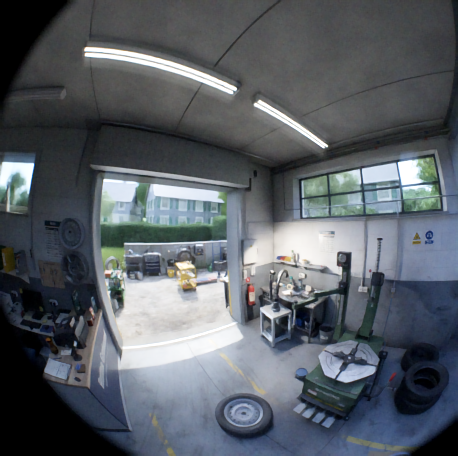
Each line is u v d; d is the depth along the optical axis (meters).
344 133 2.112
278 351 1.982
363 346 1.194
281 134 2.267
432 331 1.041
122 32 0.340
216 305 3.581
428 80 0.711
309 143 2.534
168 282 4.626
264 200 3.592
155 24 0.424
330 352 1.249
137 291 3.397
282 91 1.366
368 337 1.416
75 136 1.039
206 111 1.621
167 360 1.385
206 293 4.248
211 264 6.908
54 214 0.830
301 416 0.675
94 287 1.165
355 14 0.429
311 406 0.796
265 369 1.558
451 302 0.969
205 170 2.360
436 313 1.107
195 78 1.006
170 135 2.027
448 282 1.105
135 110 1.278
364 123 1.773
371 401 0.618
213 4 0.416
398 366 0.989
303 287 2.933
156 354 1.425
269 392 1.106
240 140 2.431
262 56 0.930
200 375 1.278
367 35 0.571
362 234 2.259
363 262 2.166
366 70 0.924
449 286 1.075
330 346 1.347
